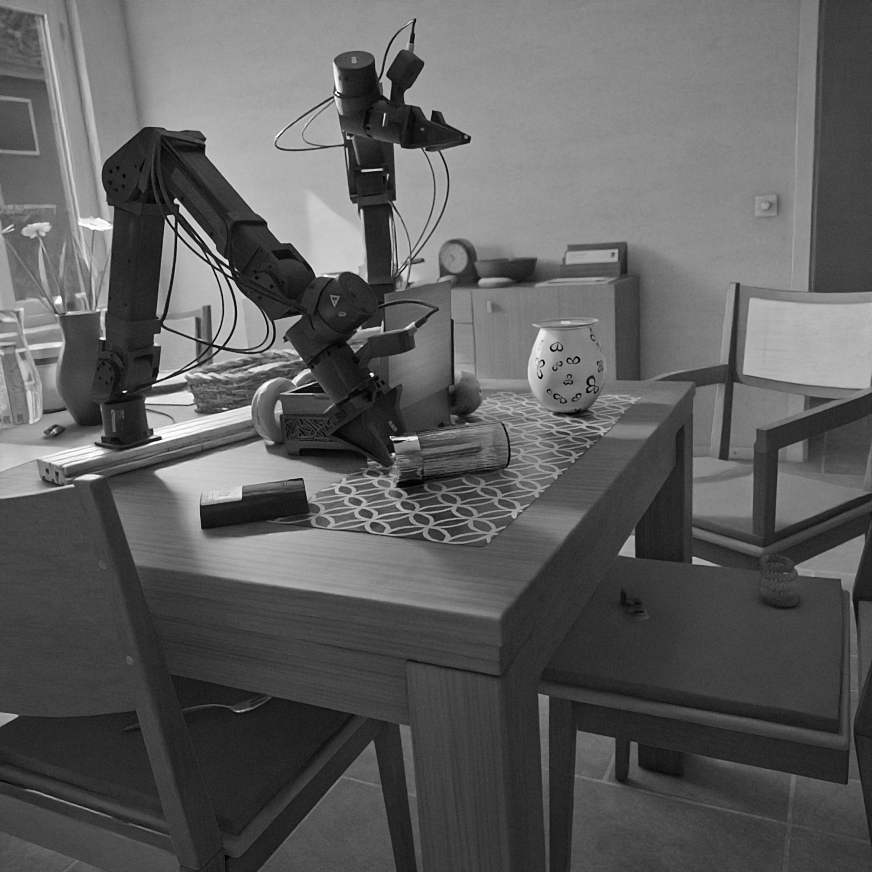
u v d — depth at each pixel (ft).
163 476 3.752
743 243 11.143
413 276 13.386
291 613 2.499
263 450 4.082
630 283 11.331
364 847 4.898
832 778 3.348
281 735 3.426
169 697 2.609
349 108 4.144
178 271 15.458
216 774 3.206
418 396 3.938
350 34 12.843
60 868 4.912
